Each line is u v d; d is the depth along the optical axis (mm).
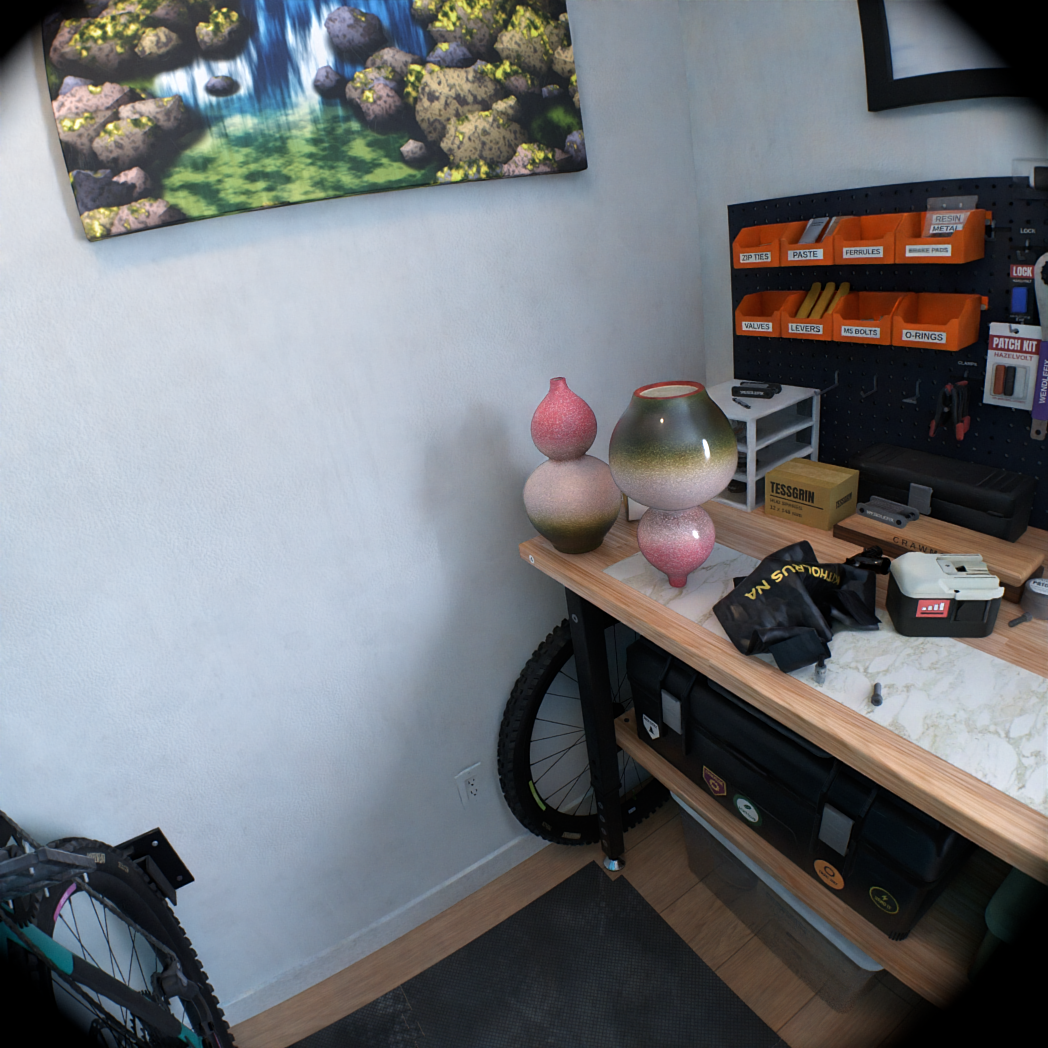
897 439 991
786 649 652
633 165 1108
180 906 1044
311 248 864
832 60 863
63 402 752
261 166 767
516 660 1307
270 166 772
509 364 1091
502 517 1180
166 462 843
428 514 1091
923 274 857
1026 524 813
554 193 1040
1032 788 456
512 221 1015
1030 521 833
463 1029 1131
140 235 744
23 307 696
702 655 721
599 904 1355
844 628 715
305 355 904
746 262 1034
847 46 831
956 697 576
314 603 1025
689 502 741
